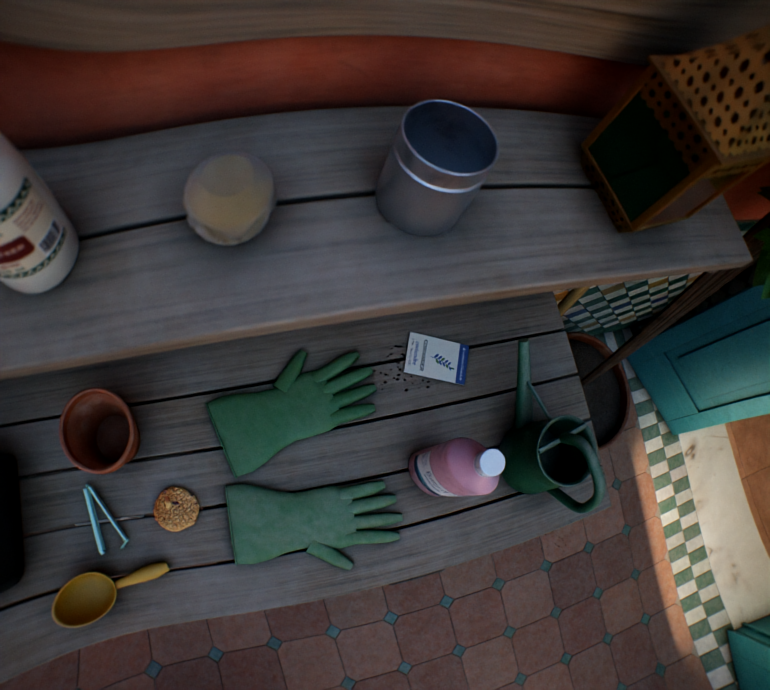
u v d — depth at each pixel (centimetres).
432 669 142.7
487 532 76.7
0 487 56.6
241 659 130.7
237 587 65.4
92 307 31.1
